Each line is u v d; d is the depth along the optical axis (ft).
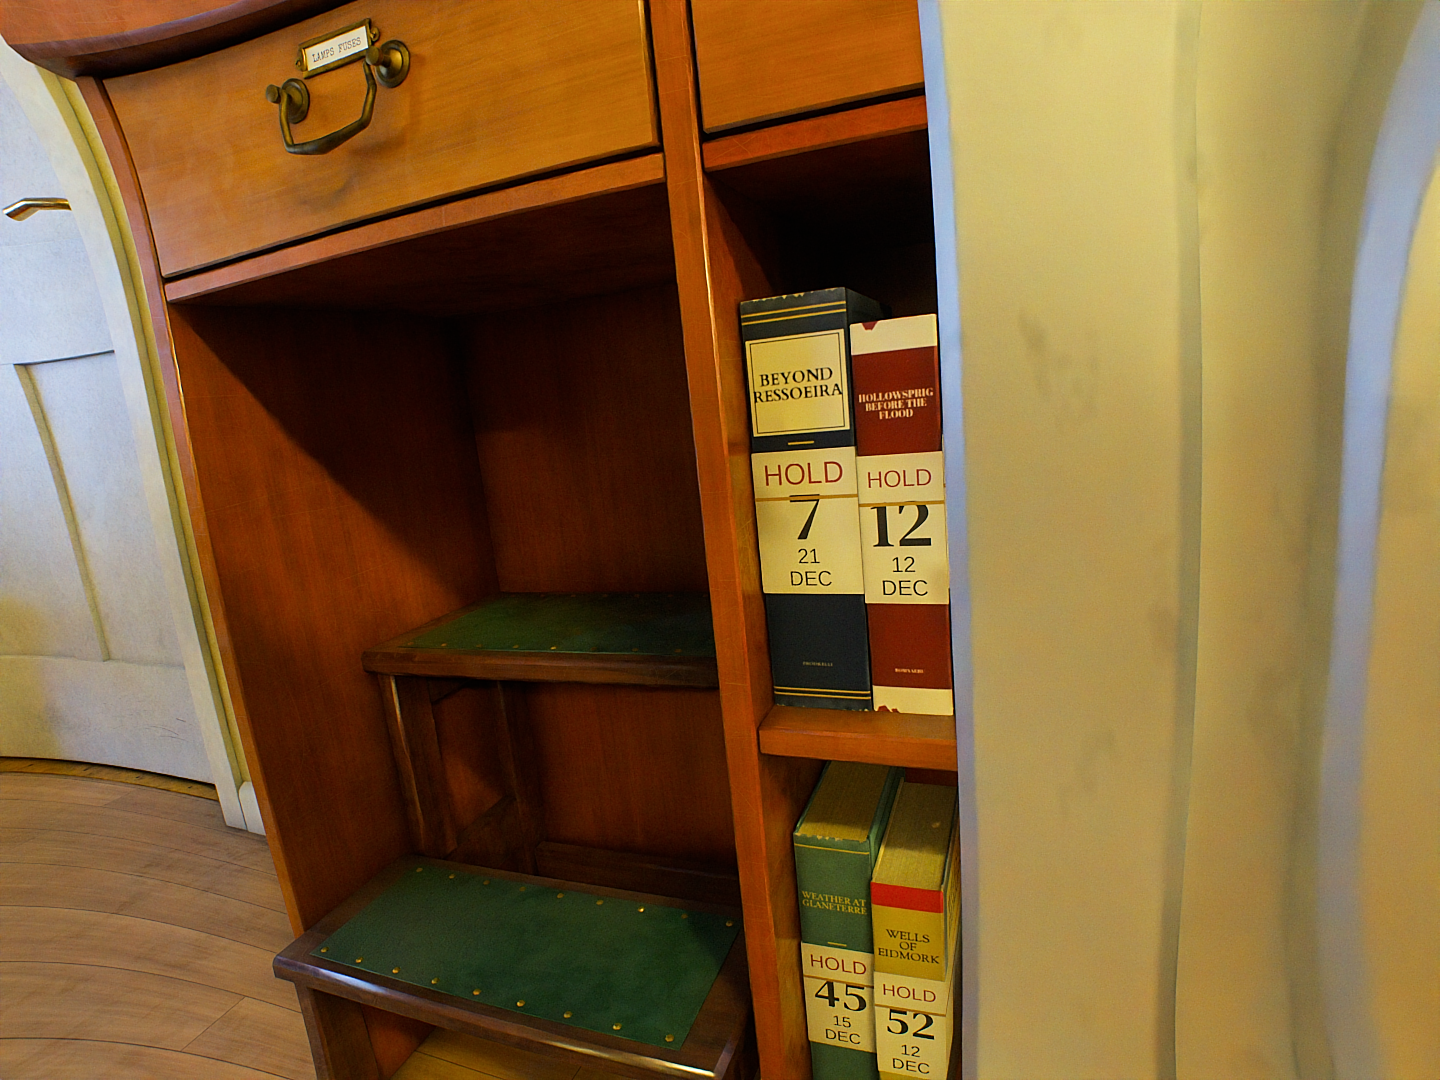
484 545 2.942
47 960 3.242
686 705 2.819
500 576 3.002
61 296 4.177
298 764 2.154
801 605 1.493
